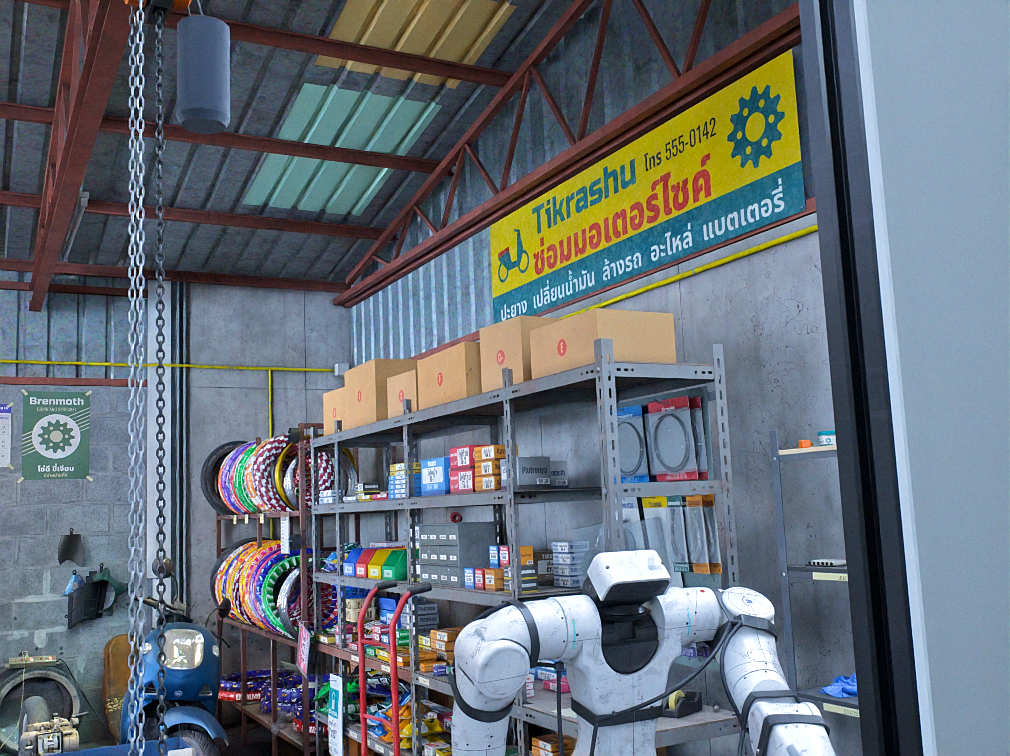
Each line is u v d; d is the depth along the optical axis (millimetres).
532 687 3411
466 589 3674
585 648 1631
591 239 4759
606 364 2909
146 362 7250
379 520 7149
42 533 6735
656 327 3164
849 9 404
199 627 5097
